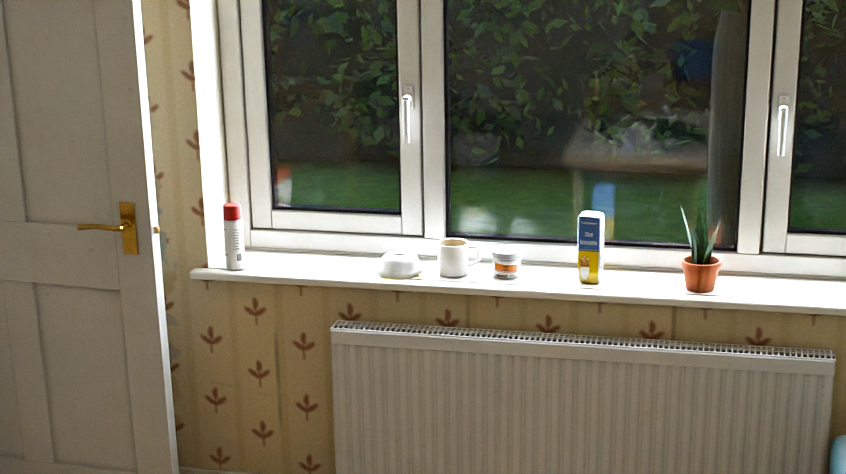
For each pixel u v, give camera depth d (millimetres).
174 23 3681
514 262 3738
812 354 3533
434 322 3802
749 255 3738
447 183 3875
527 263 3880
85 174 3672
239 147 3952
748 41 3575
